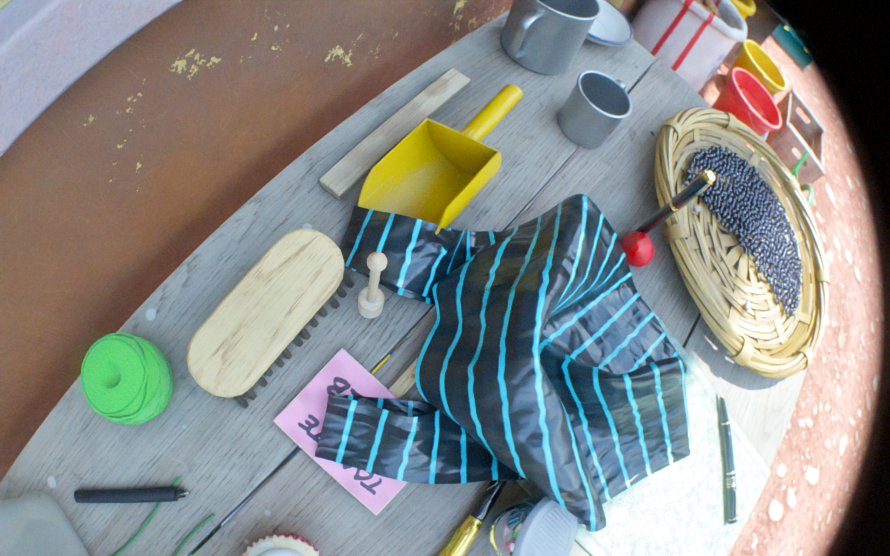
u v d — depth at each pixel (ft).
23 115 0.526
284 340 1.109
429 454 1.142
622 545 1.119
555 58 1.398
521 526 0.964
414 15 1.470
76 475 1.127
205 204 1.459
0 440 1.222
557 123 1.449
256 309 1.121
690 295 1.321
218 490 1.146
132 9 0.549
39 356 1.193
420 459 1.133
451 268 1.270
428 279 1.205
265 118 1.356
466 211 1.349
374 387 1.200
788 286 1.296
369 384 1.201
